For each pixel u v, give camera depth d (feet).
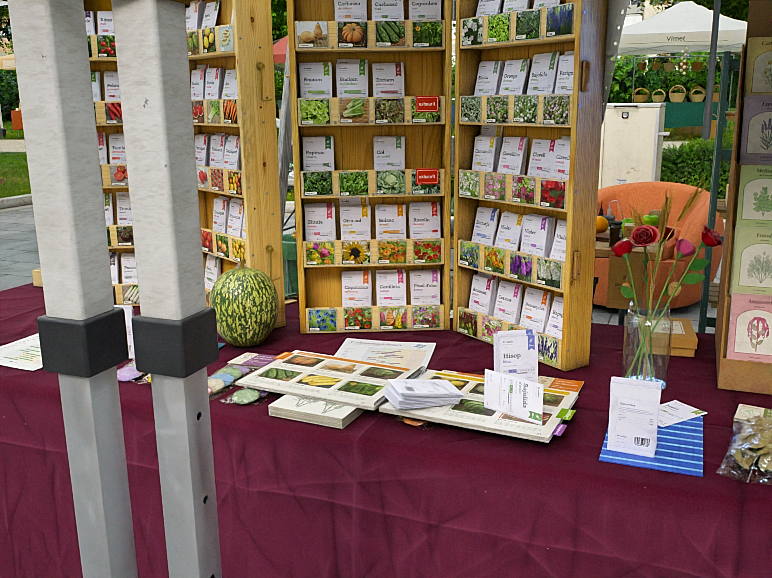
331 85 5.680
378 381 4.750
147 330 2.316
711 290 10.361
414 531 4.084
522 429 4.023
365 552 4.231
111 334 2.394
